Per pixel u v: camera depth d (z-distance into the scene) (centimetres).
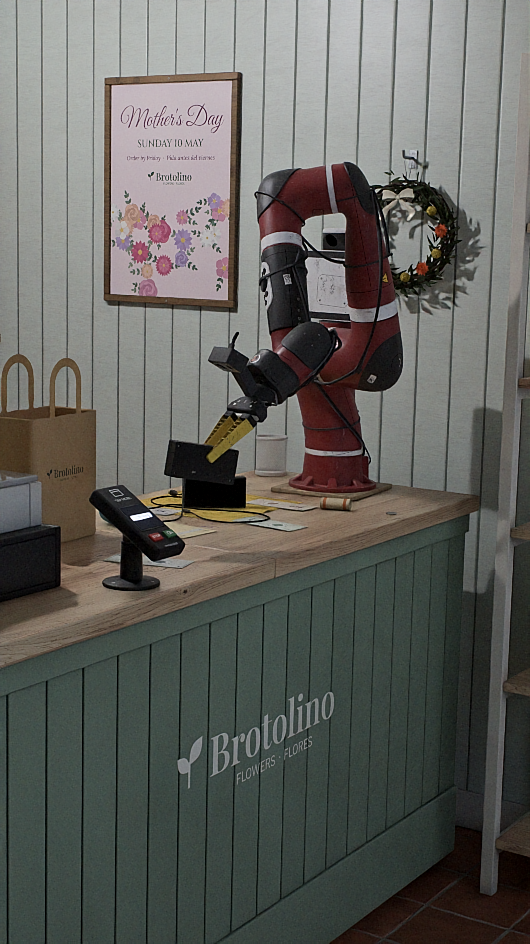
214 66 405.2
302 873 306.3
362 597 315.4
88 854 245.2
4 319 458.5
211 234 411.2
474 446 376.1
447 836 363.7
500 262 366.4
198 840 272.4
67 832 240.0
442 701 354.8
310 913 309.7
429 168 373.8
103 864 249.0
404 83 374.8
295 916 304.5
